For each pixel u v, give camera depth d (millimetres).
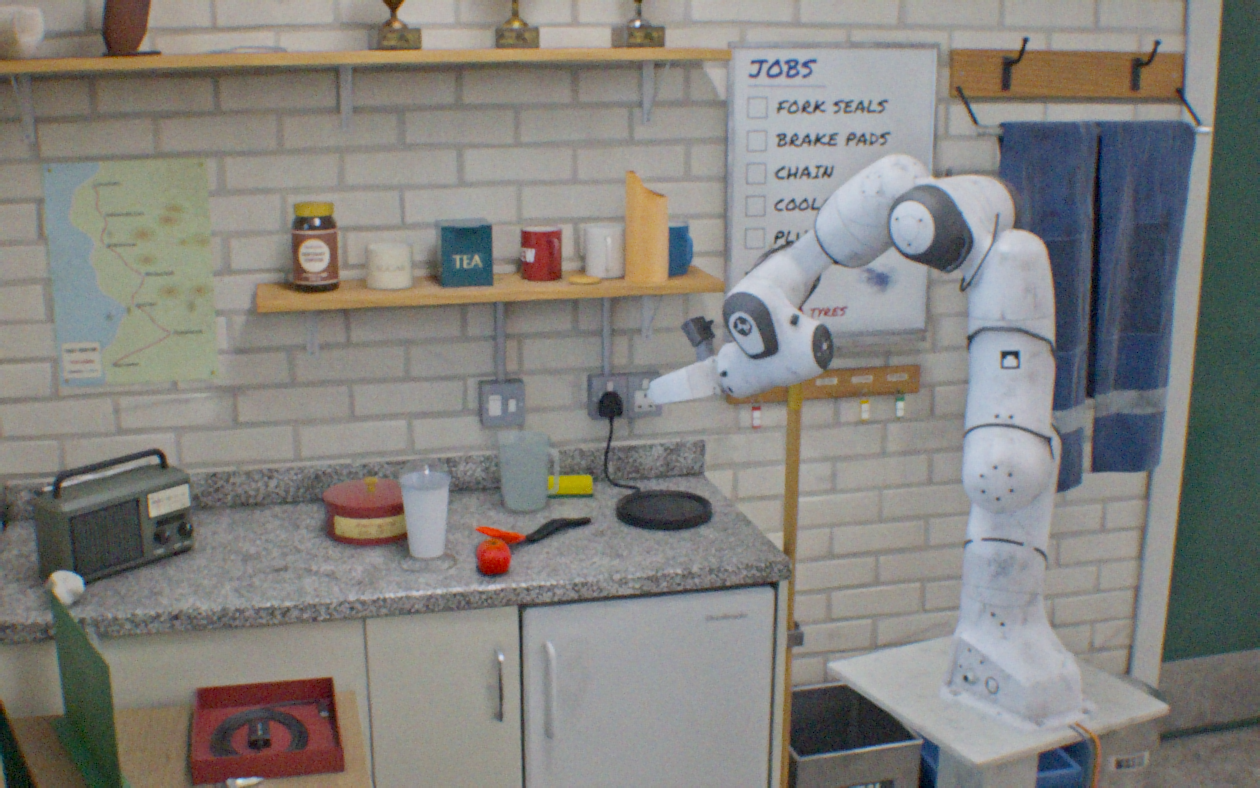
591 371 2985
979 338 1900
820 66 2921
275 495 2867
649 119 2877
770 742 2683
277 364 2838
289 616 2386
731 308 2216
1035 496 1870
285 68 2710
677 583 2527
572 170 2878
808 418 3115
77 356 2743
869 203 1991
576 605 2519
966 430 1916
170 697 2392
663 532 2709
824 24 2920
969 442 1900
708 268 2986
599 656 2544
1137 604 3416
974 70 2989
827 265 2233
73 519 2395
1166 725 3752
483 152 2828
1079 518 3330
